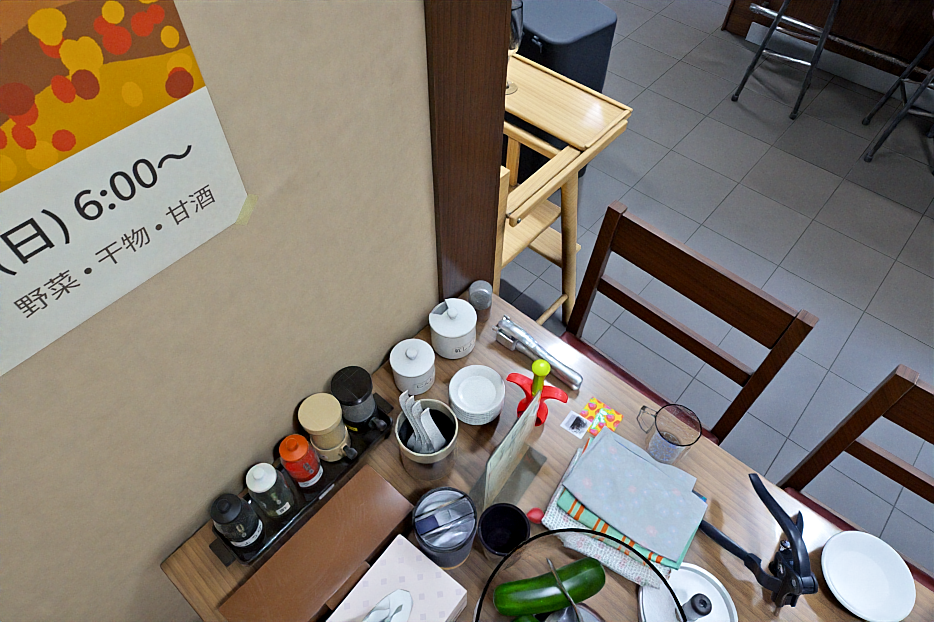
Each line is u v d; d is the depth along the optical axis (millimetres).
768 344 1125
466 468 971
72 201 513
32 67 438
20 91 441
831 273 2145
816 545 903
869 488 1691
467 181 974
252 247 706
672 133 2597
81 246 541
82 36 452
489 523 877
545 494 947
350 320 954
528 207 1297
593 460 952
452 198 966
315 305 862
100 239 552
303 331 874
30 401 590
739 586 870
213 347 747
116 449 714
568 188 1498
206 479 888
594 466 948
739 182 2419
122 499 770
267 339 820
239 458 925
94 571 806
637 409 1034
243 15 542
